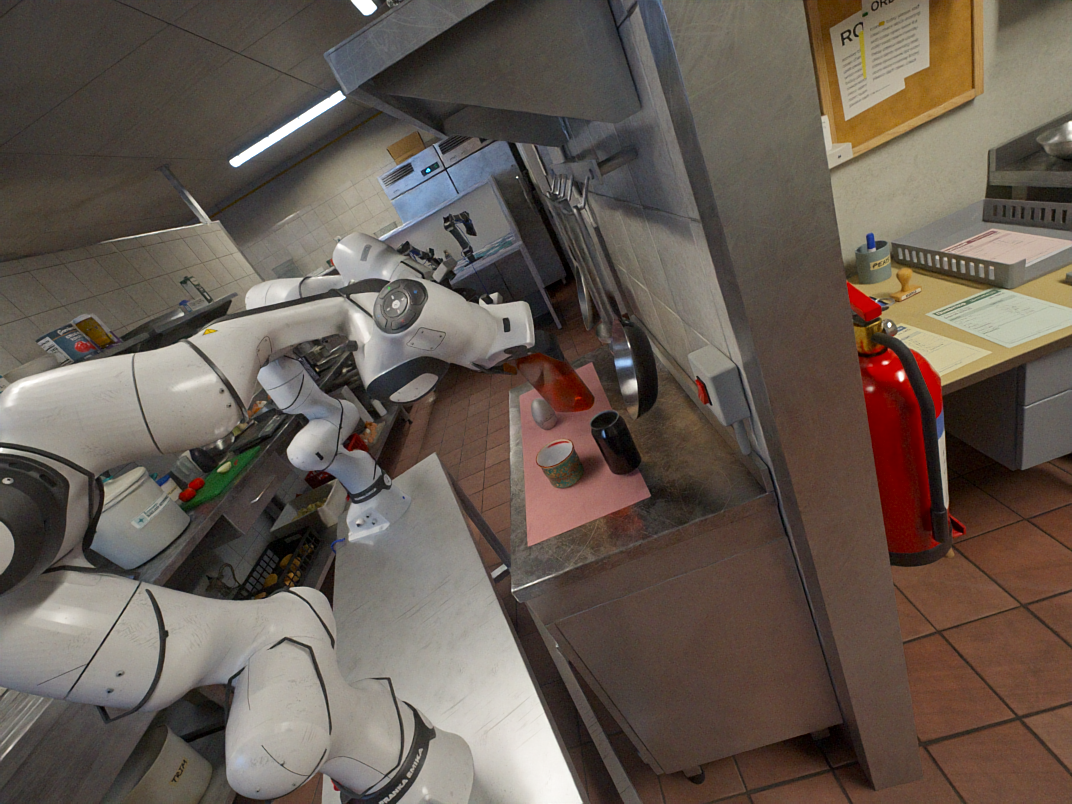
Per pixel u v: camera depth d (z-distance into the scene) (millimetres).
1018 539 1255
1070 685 991
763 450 643
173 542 1793
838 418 534
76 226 3803
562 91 482
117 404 417
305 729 454
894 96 1118
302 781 456
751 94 378
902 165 1206
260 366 549
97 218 3882
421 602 1036
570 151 1129
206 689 1598
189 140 3390
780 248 438
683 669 874
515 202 4905
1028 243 1082
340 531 1485
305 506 2952
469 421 3565
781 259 443
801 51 366
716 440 814
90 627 419
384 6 3030
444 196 4842
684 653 851
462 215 4017
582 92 483
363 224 5670
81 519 430
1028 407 922
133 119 2701
